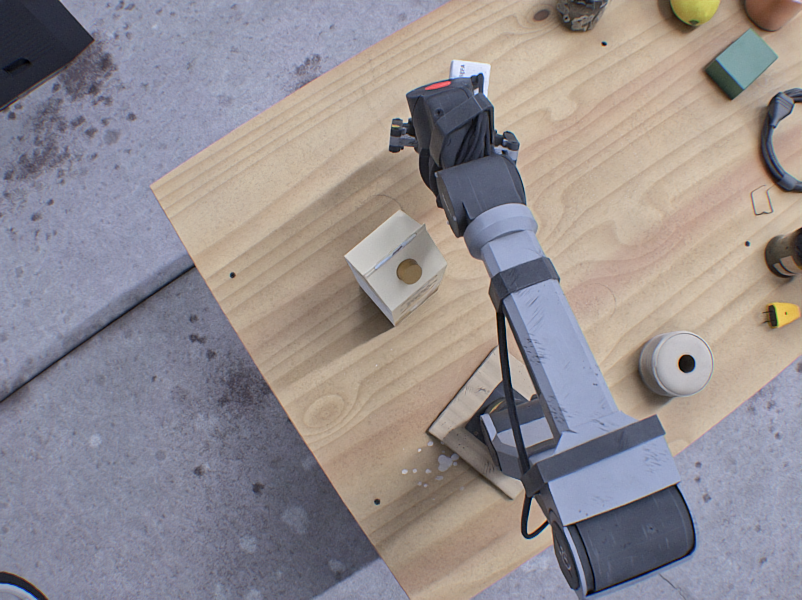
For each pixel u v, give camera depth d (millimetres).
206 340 1687
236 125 1753
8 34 1489
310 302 830
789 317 802
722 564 1607
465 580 789
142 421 1664
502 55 866
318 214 843
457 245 837
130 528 1632
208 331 1690
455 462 806
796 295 826
